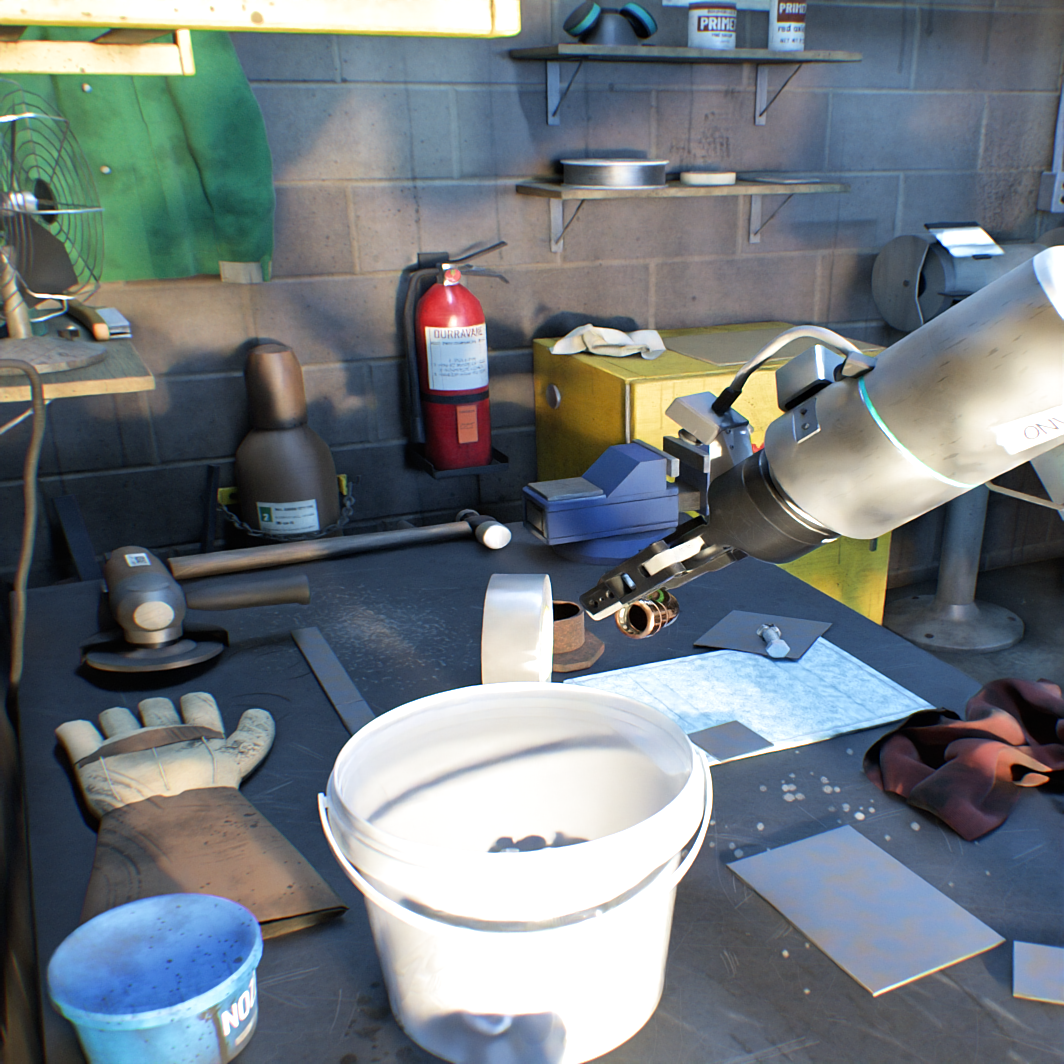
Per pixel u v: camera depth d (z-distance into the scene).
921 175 2.800
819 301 2.824
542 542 1.464
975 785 0.897
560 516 1.365
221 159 2.097
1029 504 3.387
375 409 2.480
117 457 2.305
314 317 2.352
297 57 2.154
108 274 2.098
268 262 2.196
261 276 2.198
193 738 0.958
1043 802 0.921
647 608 0.758
